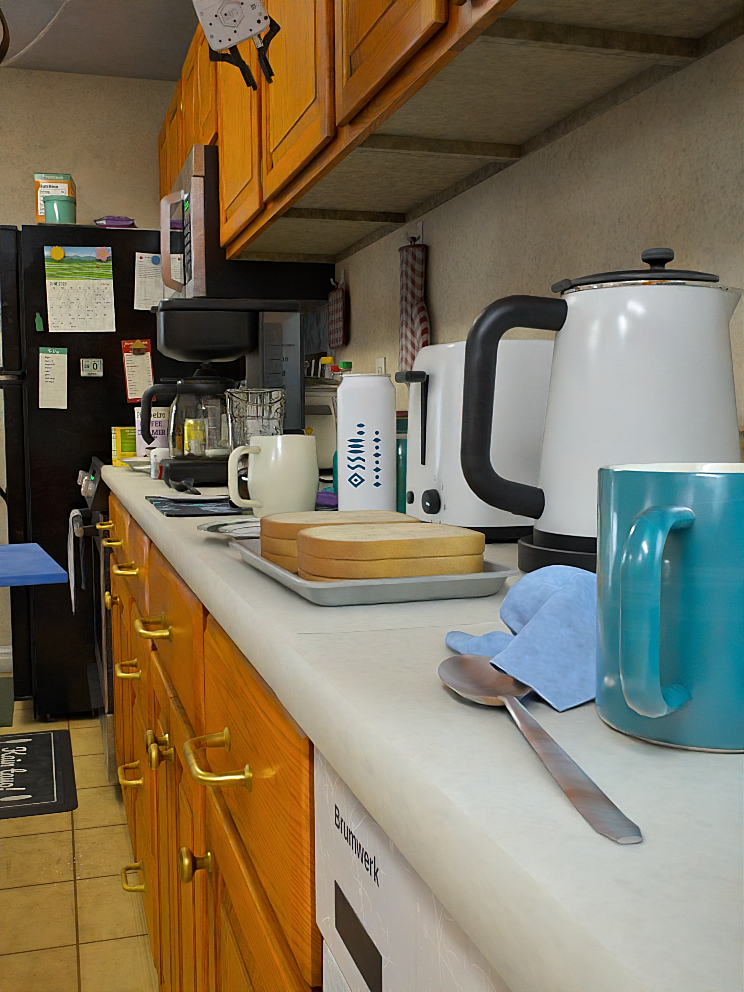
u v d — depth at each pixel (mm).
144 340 3596
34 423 3515
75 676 3614
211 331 1825
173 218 3174
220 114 2729
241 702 784
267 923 728
